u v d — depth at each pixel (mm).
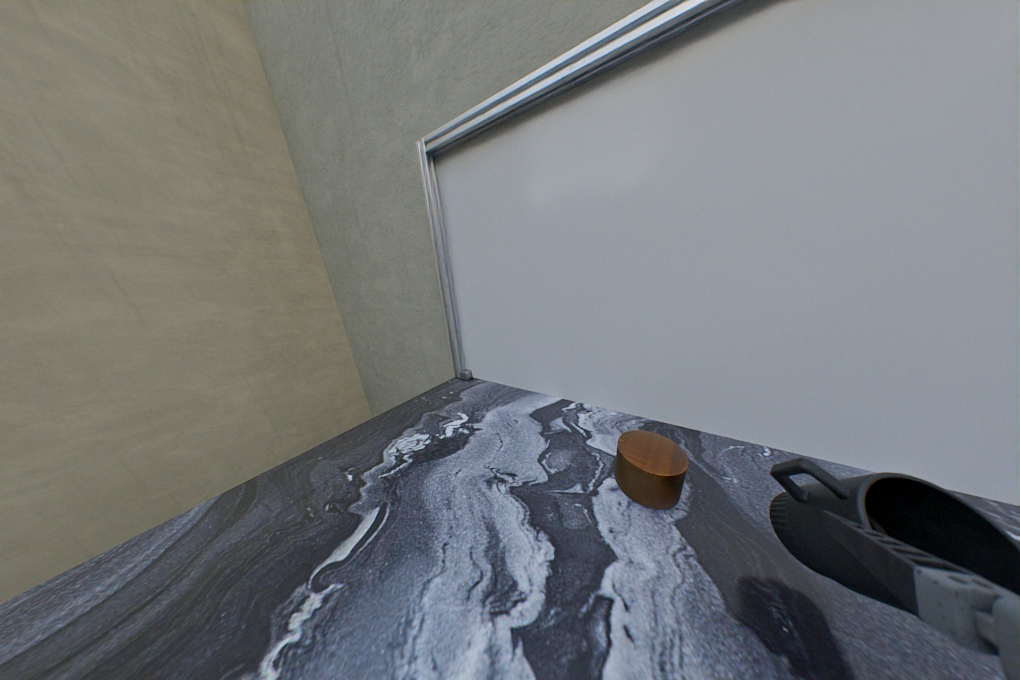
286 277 1213
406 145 747
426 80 640
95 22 757
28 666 198
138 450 917
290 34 887
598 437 441
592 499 319
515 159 471
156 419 943
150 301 899
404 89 687
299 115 1019
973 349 265
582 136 400
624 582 231
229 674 188
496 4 497
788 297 329
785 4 262
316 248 1301
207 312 1015
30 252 720
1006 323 250
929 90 234
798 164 290
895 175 258
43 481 777
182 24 884
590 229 438
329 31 776
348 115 851
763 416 386
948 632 103
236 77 1002
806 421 360
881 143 257
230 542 289
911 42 232
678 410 453
